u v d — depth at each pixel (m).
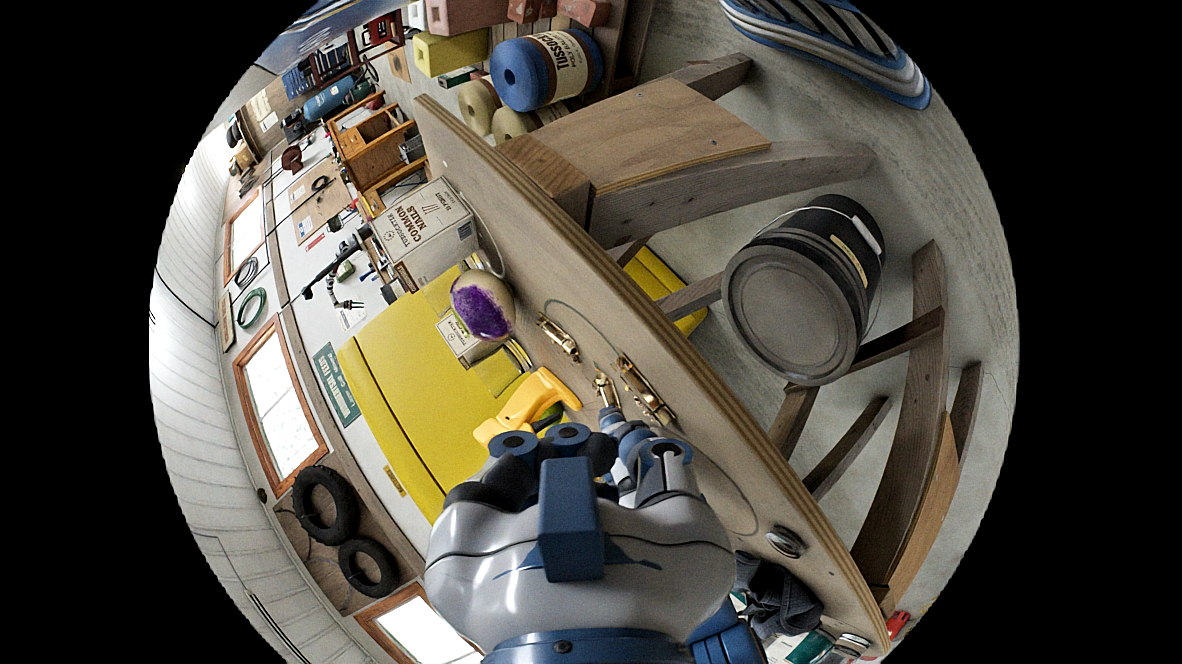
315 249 2.866
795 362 0.604
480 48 0.993
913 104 0.205
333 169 3.232
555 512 0.074
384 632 1.849
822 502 1.320
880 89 0.254
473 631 0.070
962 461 0.258
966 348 0.410
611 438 0.159
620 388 0.331
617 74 0.797
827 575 0.187
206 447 1.430
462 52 0.960
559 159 0.260
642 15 0.597
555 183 0.249
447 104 1.973
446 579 0.082
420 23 0.721
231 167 2.979
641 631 0.061
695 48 0.603
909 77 0.139
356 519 2.084
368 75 3.288
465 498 0.110
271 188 3.059
